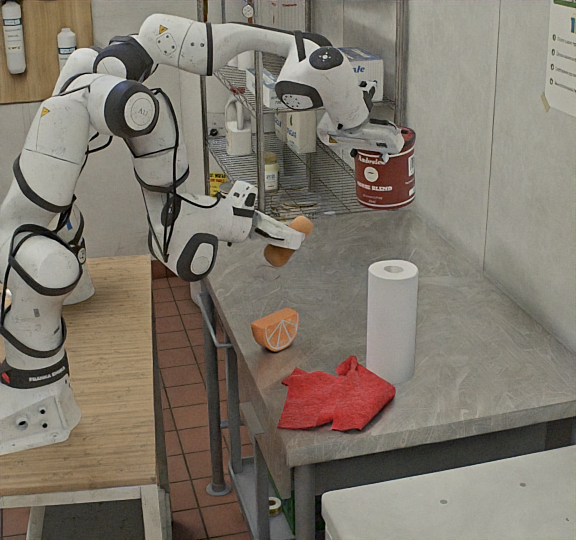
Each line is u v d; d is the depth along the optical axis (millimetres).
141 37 1993
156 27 1979
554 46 1975
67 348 2056
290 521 2619
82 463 1652
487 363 2007
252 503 2743
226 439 3341
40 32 4048
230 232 1948
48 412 1712
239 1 4253
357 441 1750
